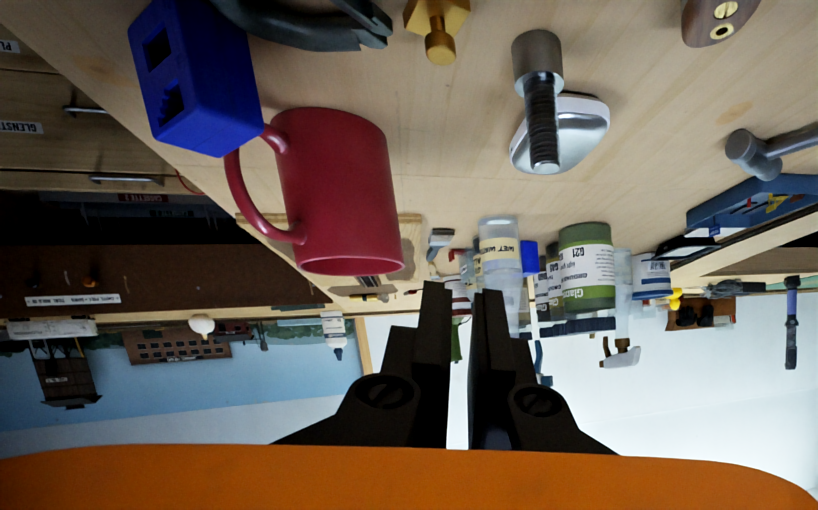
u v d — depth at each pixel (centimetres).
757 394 253.3
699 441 246.8
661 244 84.1
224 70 20.8
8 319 101.4
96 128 98.2
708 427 247.4
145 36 20.8
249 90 21.8
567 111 29.5
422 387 8.3
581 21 23.7
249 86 21.8
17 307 97.3
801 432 273.6
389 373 7.9
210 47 20.3
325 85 27.2
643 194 53.5
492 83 28.5
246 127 21.9
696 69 28.9
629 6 22.9
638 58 27.3
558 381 208.9
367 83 27.4
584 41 25.3
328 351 173.8
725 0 19.6
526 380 9.7
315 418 176.9
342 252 31.2
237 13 19.6
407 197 47.6
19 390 144.1
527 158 34.7
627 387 222.5
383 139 33.1
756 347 247.5
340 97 28.6
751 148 37.9
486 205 52.5
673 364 230.0
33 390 145.3
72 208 107.3
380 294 116.8
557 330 78.1
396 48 24.5
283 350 168.4
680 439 242.0
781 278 166.1
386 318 178.2
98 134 98.5
